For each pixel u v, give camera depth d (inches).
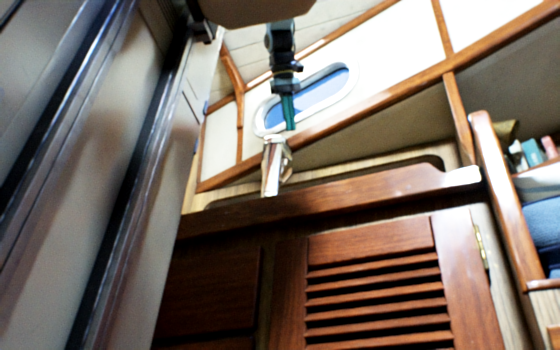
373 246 30.06
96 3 22.45
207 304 32.04
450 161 57.31
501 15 51.61
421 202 31.59
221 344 29.71
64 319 17.68
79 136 19.93
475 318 25.02
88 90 19.10
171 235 26.97
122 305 21.39
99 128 21.40
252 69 74.84
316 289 29.62
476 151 31.89
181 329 31.55
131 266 22.50
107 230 20.84
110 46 21.28
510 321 24.91
